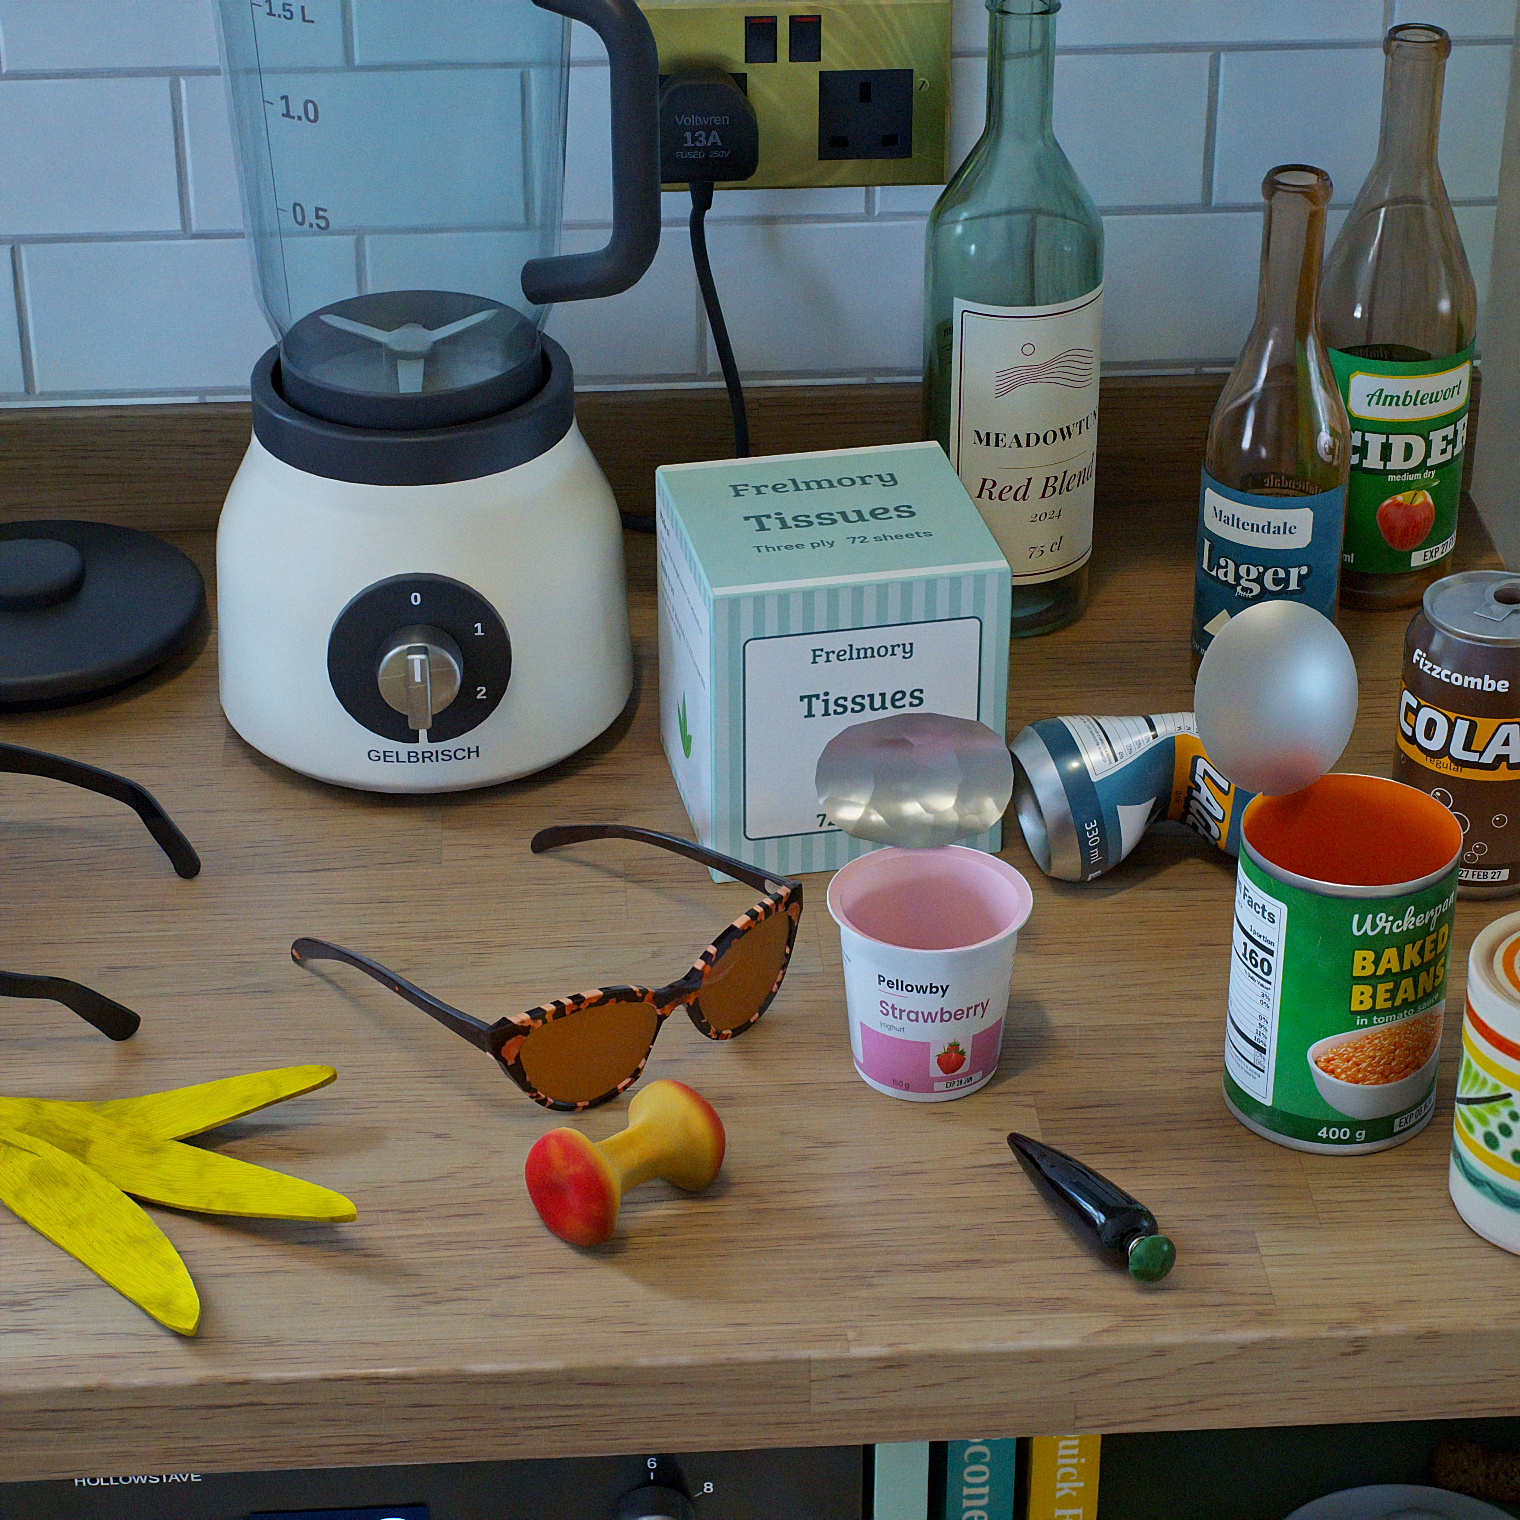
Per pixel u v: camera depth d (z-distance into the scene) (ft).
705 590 4.699
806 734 4.786
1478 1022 4.114
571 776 5.106
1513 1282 4.163
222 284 5.566
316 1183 4.322
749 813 4.826
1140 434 5.754
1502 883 4.801
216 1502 4.201
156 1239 4.209
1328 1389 4.130
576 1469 4.210
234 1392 4.035
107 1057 4.538
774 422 5.705
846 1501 4.258
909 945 4.553
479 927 4.784
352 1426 4.068
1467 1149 4.194
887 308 5.654
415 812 5.026
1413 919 4.220
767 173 5.513
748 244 5.589
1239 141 5.558
